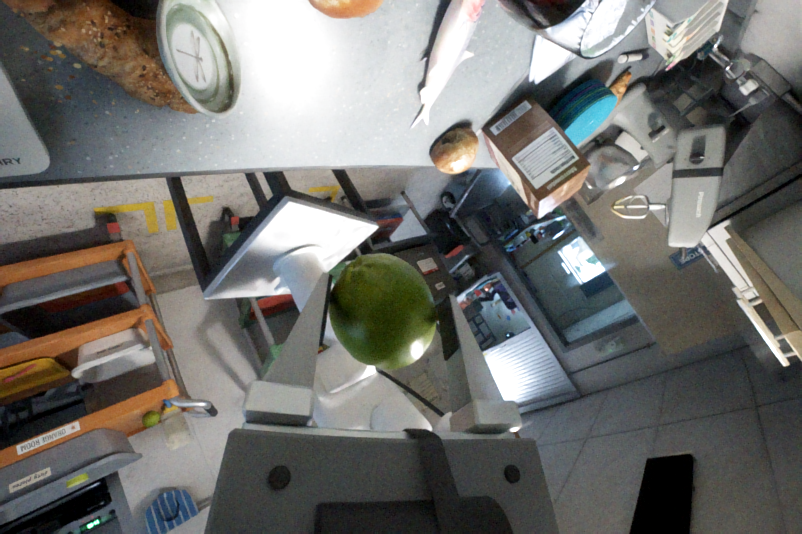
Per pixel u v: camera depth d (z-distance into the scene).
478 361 0.138
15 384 0.979
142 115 0.252
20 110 0.186
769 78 0.646
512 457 0.104
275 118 0.340
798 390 1.440
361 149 0.474
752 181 0.780
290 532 0.070
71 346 1.005
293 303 1.901
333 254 0.770
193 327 1.693
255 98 0.304
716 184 0.728
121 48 0.175
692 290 1.422
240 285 0.642
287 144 0.385
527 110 0.566
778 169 0.733
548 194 0.549
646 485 1.486
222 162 0.351
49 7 0.146
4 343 1.426
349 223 0.675
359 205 0.771
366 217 0.746
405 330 0.139
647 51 0.661
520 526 0.089
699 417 1.779
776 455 1.216
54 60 0.183
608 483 1.779
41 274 1.037
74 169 0.253
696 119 1.247
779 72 0.628
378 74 0.363
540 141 0.555
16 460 0.746
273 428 0.094
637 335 2.701
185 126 0.286
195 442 1.421
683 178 0.776
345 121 0.404
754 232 0.713
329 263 0.804
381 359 0.145
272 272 0.674
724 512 1.151
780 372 1.642
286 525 0.071
